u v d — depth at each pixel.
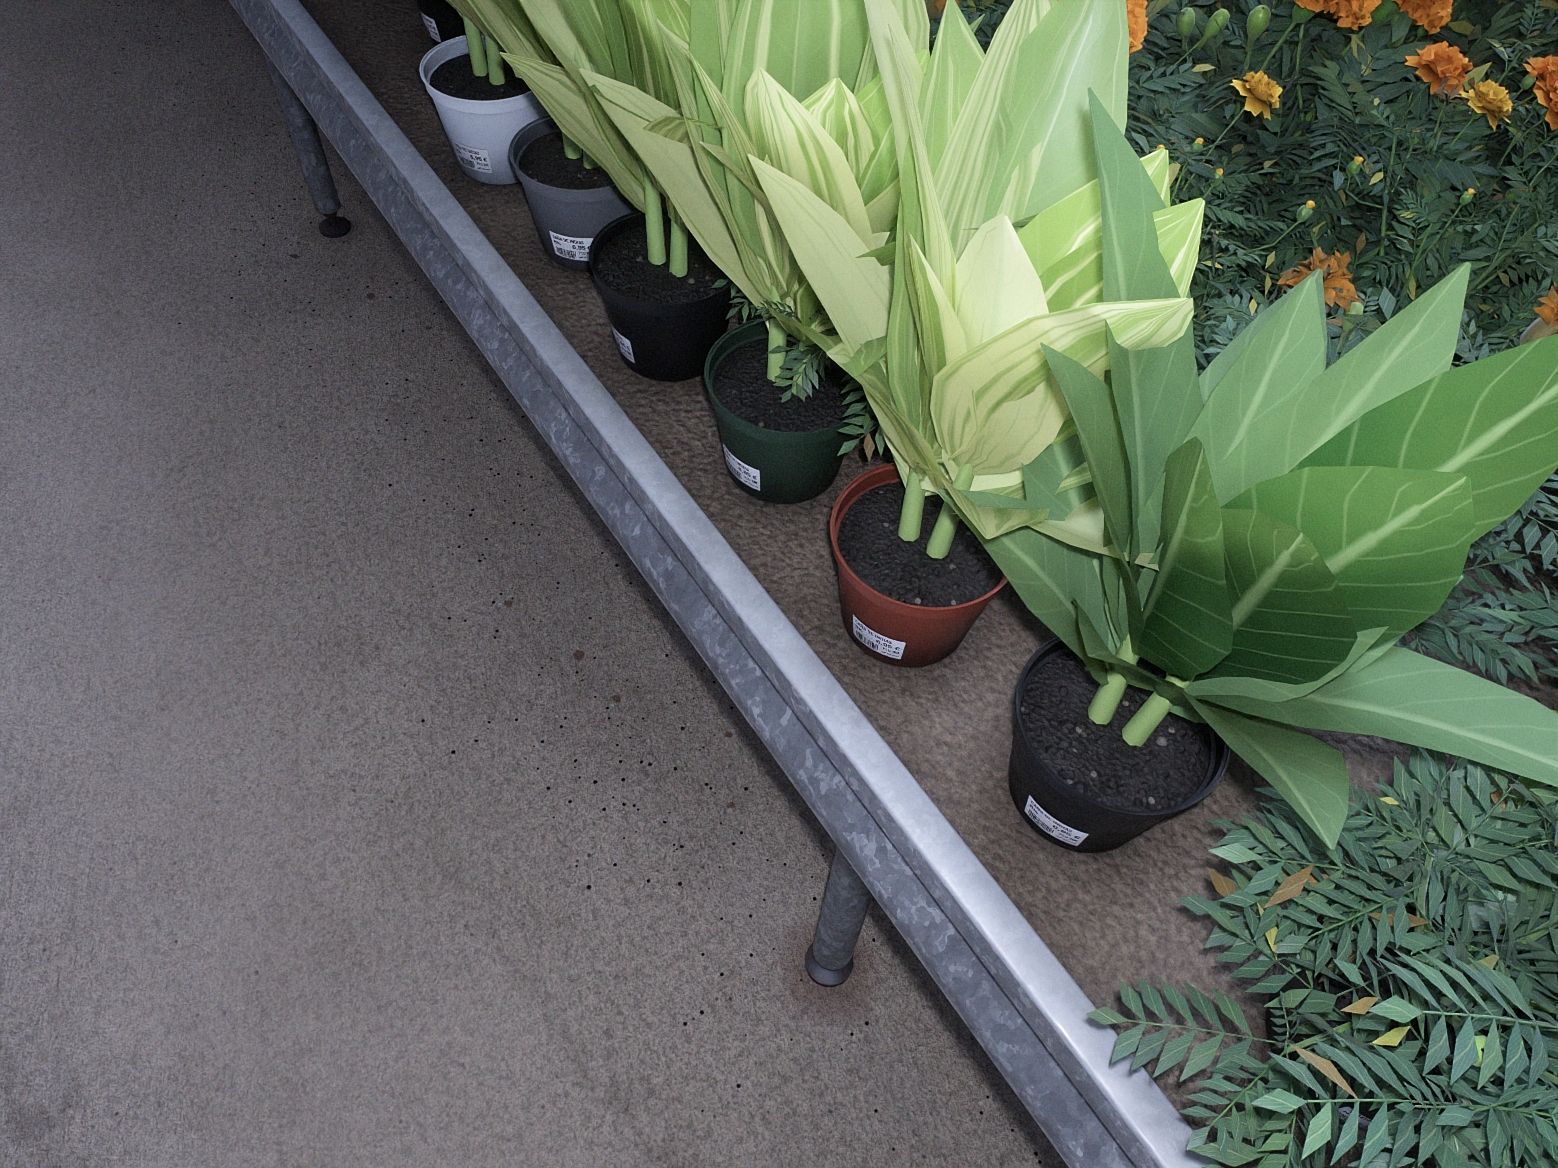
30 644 1.525
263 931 1.304
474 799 1.420
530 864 1.371
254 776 1.424
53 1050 1.214
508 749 1.466
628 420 0.941
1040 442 0.621
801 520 0.926
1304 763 0.534
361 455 1.769
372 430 1.804
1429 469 0.484
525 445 1.801
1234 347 0.604
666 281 0.958
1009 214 0.637
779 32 0.657
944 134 0.599
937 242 0.575
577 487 1.752
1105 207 0.484
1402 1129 0.452
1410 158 0.854
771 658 0.807
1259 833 0.573
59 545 1.630
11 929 1.291
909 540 0.792
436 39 1.333
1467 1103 0.480
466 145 1.150
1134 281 0.517
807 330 0.699
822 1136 1.202
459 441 1.799
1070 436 0.665
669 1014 1.271
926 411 0.684
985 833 0.763
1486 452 0.466
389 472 1.750
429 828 1.393
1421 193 0.884
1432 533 0.442
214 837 1.371
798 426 0.861
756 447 0.867
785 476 0.894
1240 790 0.793
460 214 1.103
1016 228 0.641
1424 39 0.992
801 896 1.365
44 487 1.695
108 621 1.554
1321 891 0.537
